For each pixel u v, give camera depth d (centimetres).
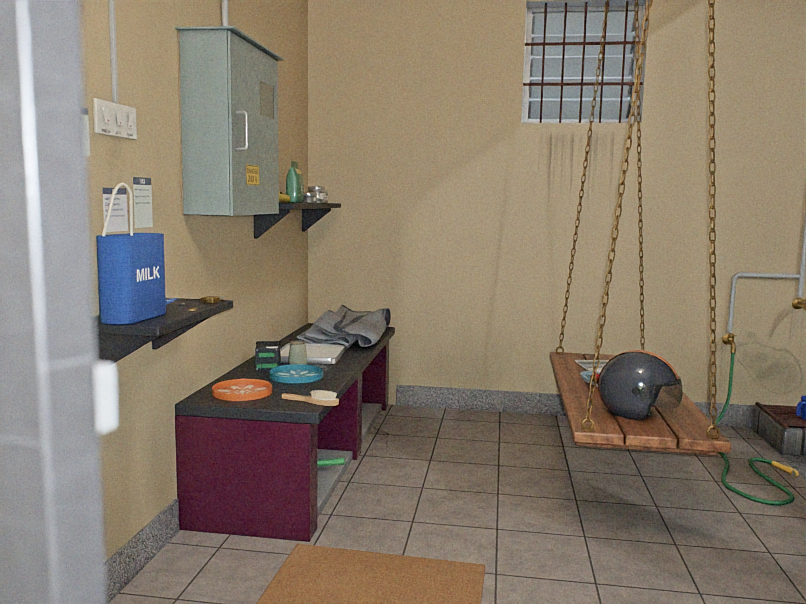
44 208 22.1
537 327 370.4
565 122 365.5
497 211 365.2
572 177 357.2
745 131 342.0
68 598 24.1
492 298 371.9
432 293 376.4
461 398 380.7
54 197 22.5
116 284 169.9
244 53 233.6
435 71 360.2
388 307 381.1
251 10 286.4
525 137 358.0
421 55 360.1
